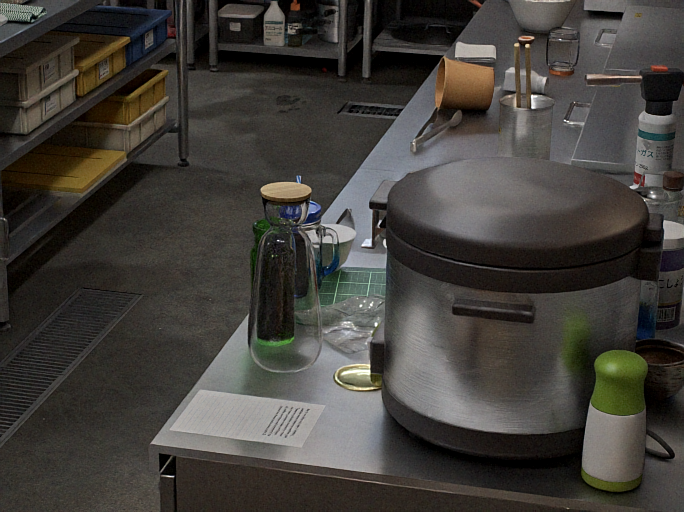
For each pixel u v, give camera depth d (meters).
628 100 3.487
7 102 4.473
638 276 2.020
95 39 5.151
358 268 2.653
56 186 4.924
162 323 4.441
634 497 1.966
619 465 1.960
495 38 4.213
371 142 6.069
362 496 2.026
